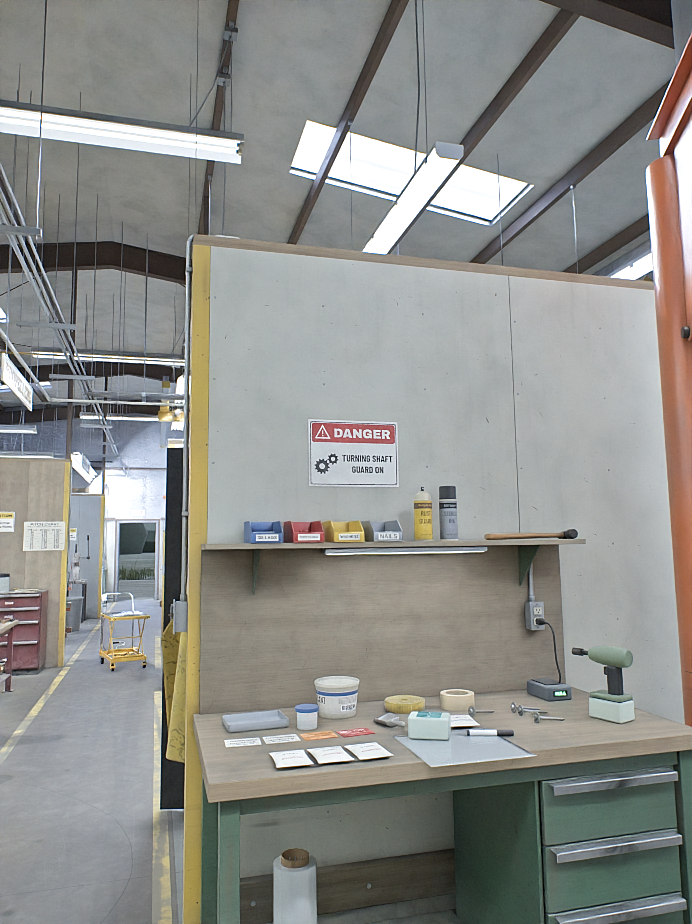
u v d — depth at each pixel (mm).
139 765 4657
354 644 2486
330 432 2579
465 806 2341
